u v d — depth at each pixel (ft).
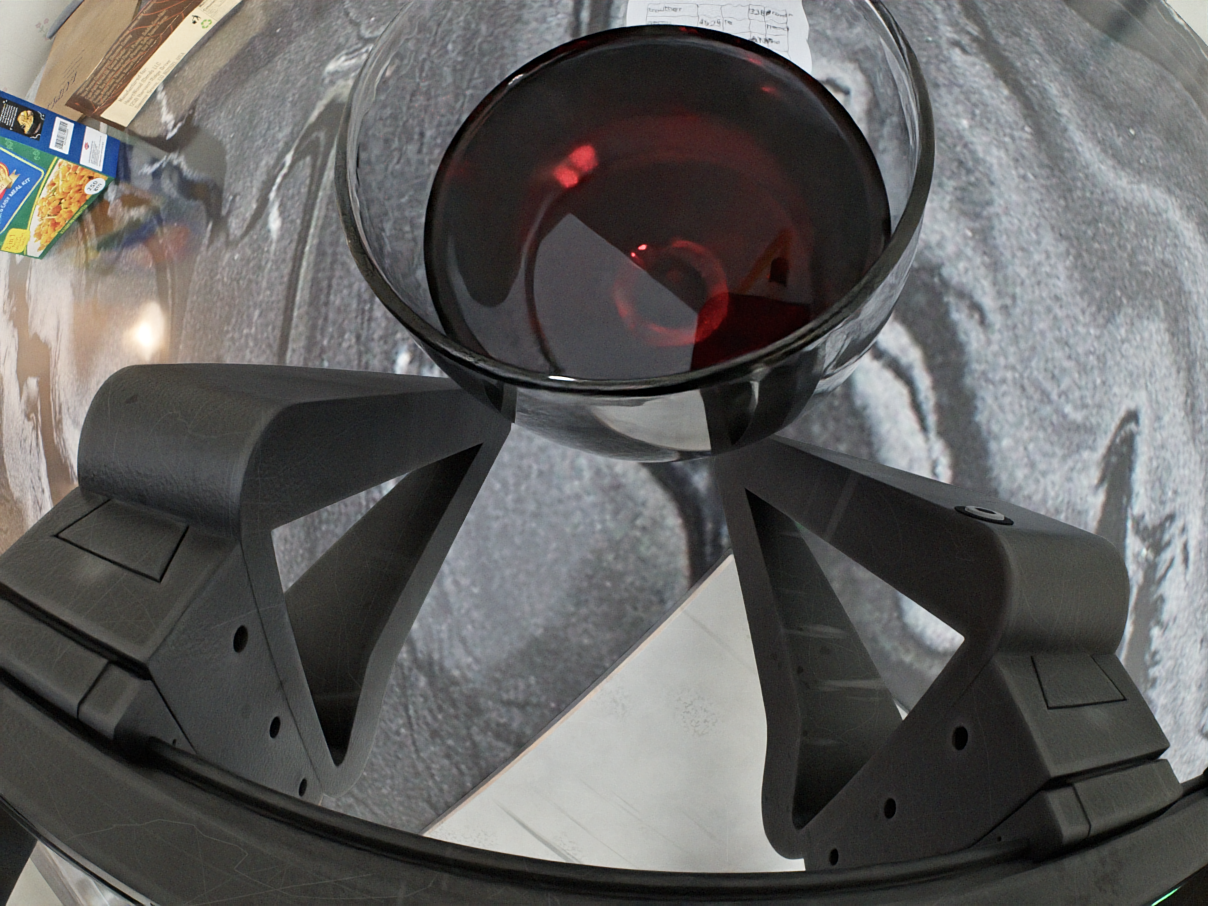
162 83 0.838
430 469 0.288
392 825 0.762
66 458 0.908
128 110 0.814
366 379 0.206
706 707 0.617
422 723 0.739
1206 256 0.485
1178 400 0.517
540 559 0.696
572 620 0.691
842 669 0.230
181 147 0.815
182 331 0.808
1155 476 0.532
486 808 0.676
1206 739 0.492
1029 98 0.542
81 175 0.782
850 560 0.627
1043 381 0.570
